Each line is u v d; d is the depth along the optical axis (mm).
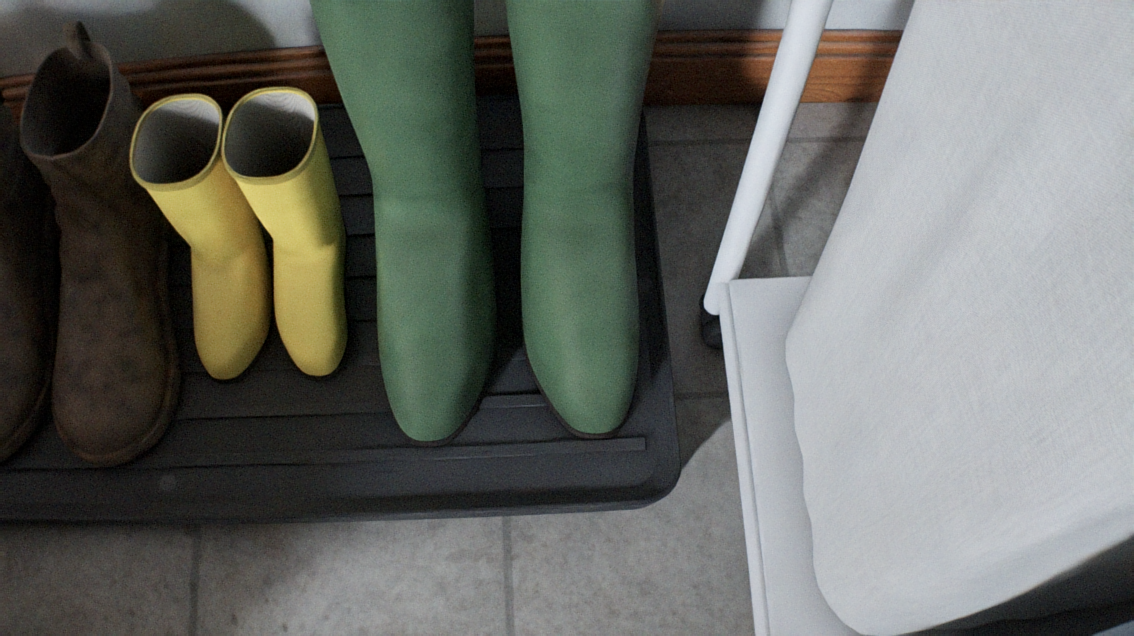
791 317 743
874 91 949
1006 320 359
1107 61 268
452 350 738
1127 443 283
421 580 774
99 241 737
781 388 720
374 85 587
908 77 443
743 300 749
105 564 771
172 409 779
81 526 784
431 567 778
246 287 778
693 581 776
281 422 789
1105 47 267
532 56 588
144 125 692
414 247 730
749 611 767
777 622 651
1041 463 338
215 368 780
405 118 619
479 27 868
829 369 612
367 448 782
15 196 771
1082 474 312
